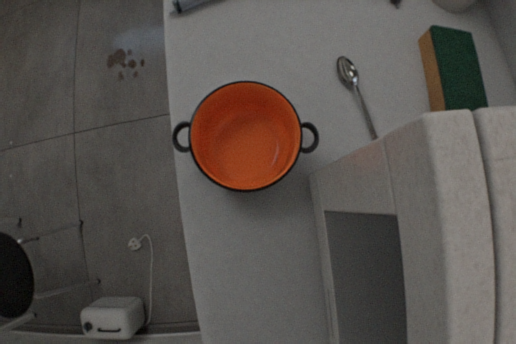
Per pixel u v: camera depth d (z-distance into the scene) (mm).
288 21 399
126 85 1323
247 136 375
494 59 397
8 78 1335
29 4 1388
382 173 158
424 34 374
